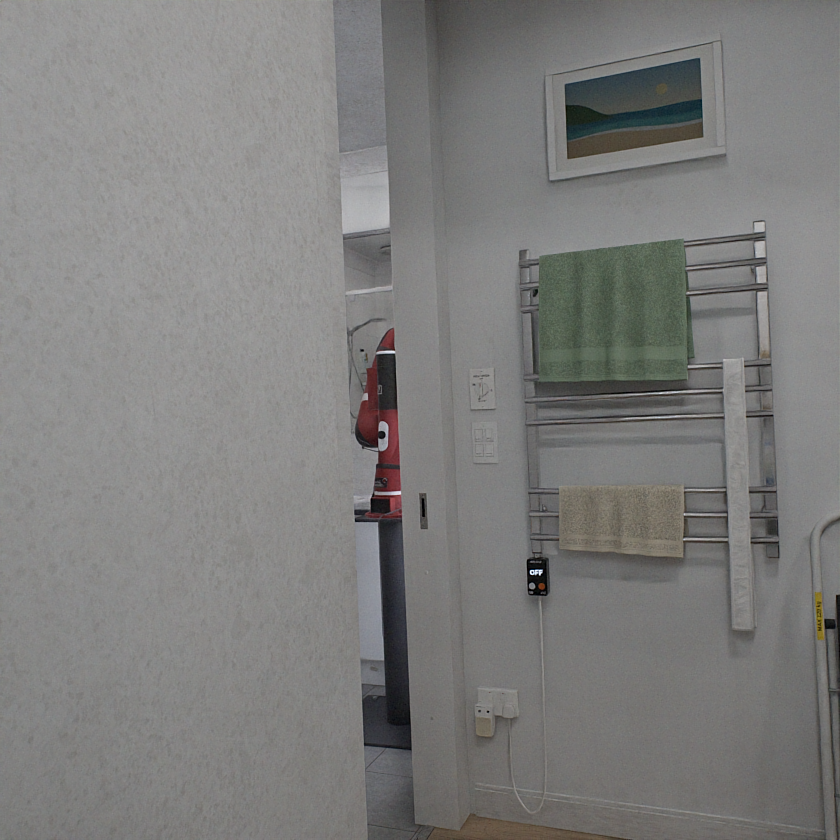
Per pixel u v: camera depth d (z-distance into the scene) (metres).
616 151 2.010
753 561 1.852
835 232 1.845
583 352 1.944
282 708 0.871
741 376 1.831
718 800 1.957
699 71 1.935
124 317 0.674
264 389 0.863
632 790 2.033
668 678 1.997
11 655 0.559
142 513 0.684
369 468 3.785
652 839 2.006
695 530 1.968
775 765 1.908
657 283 1.897
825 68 1.849
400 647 2.828
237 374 0.819
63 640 0.602
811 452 1.870
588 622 2.069
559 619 2.097
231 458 0.804
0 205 0.566
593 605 2.064
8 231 0.571
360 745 1.128
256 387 0.850
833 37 1.842
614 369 1.912
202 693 0.748
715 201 1.941
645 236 2.003
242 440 0.823
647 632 2.014
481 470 2.172
